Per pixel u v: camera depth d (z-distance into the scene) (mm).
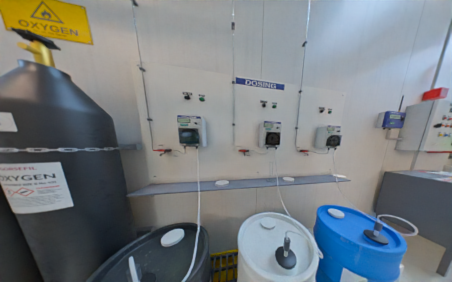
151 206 624
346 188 931
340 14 646
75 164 345
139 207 612
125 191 487
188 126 499
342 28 665
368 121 844
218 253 725
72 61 452
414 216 797
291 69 646
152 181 590
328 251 491
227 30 544
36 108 290
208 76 554
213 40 540
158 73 509
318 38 646
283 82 651
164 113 544
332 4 626
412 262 784
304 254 386
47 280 360
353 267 425
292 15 593
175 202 649
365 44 717
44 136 303
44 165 309
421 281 673
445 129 830
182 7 493
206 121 591
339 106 750
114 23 457
